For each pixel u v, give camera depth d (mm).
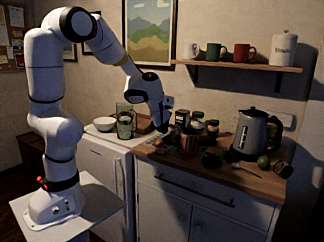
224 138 1167
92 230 1438
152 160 956
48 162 647
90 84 1847
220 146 1063
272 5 962
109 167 1119
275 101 1067
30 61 546
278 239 1225
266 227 750
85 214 717
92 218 701
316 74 920
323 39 872
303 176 1061
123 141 1135
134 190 1154
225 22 1101
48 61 558
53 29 576
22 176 2132
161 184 991
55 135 570
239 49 981
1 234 1422
